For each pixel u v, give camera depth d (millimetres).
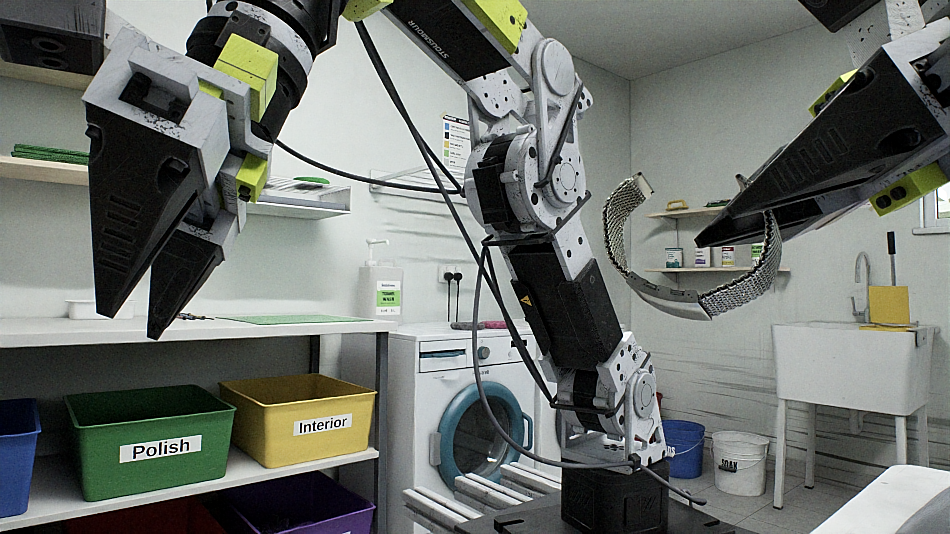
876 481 798
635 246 3837
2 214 1687
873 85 195
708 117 3461
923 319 2584
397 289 2409
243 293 2168
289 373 2280
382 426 1884
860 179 221
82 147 1831
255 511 2073
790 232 282
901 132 191
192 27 2064
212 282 2094
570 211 451
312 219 2362
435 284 2773
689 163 3550
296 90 291
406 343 1975
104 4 241
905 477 813
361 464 2188
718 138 3407
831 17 264
